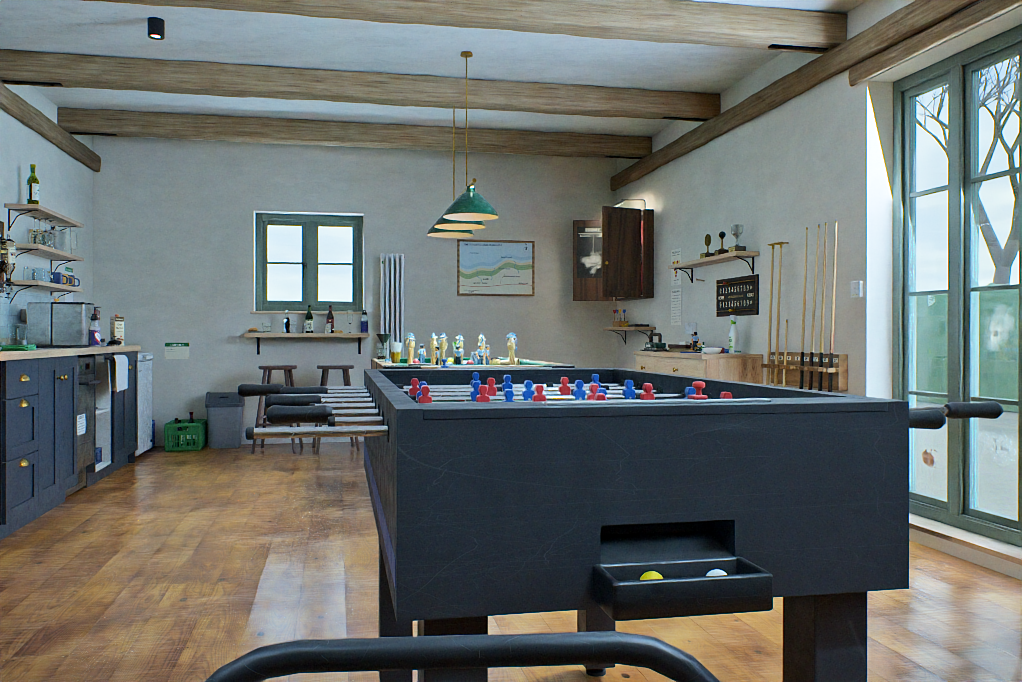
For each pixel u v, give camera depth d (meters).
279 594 3.327
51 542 4.159
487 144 7.390
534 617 3.058
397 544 1.137
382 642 0.589
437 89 5.899
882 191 4.587
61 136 6.601
